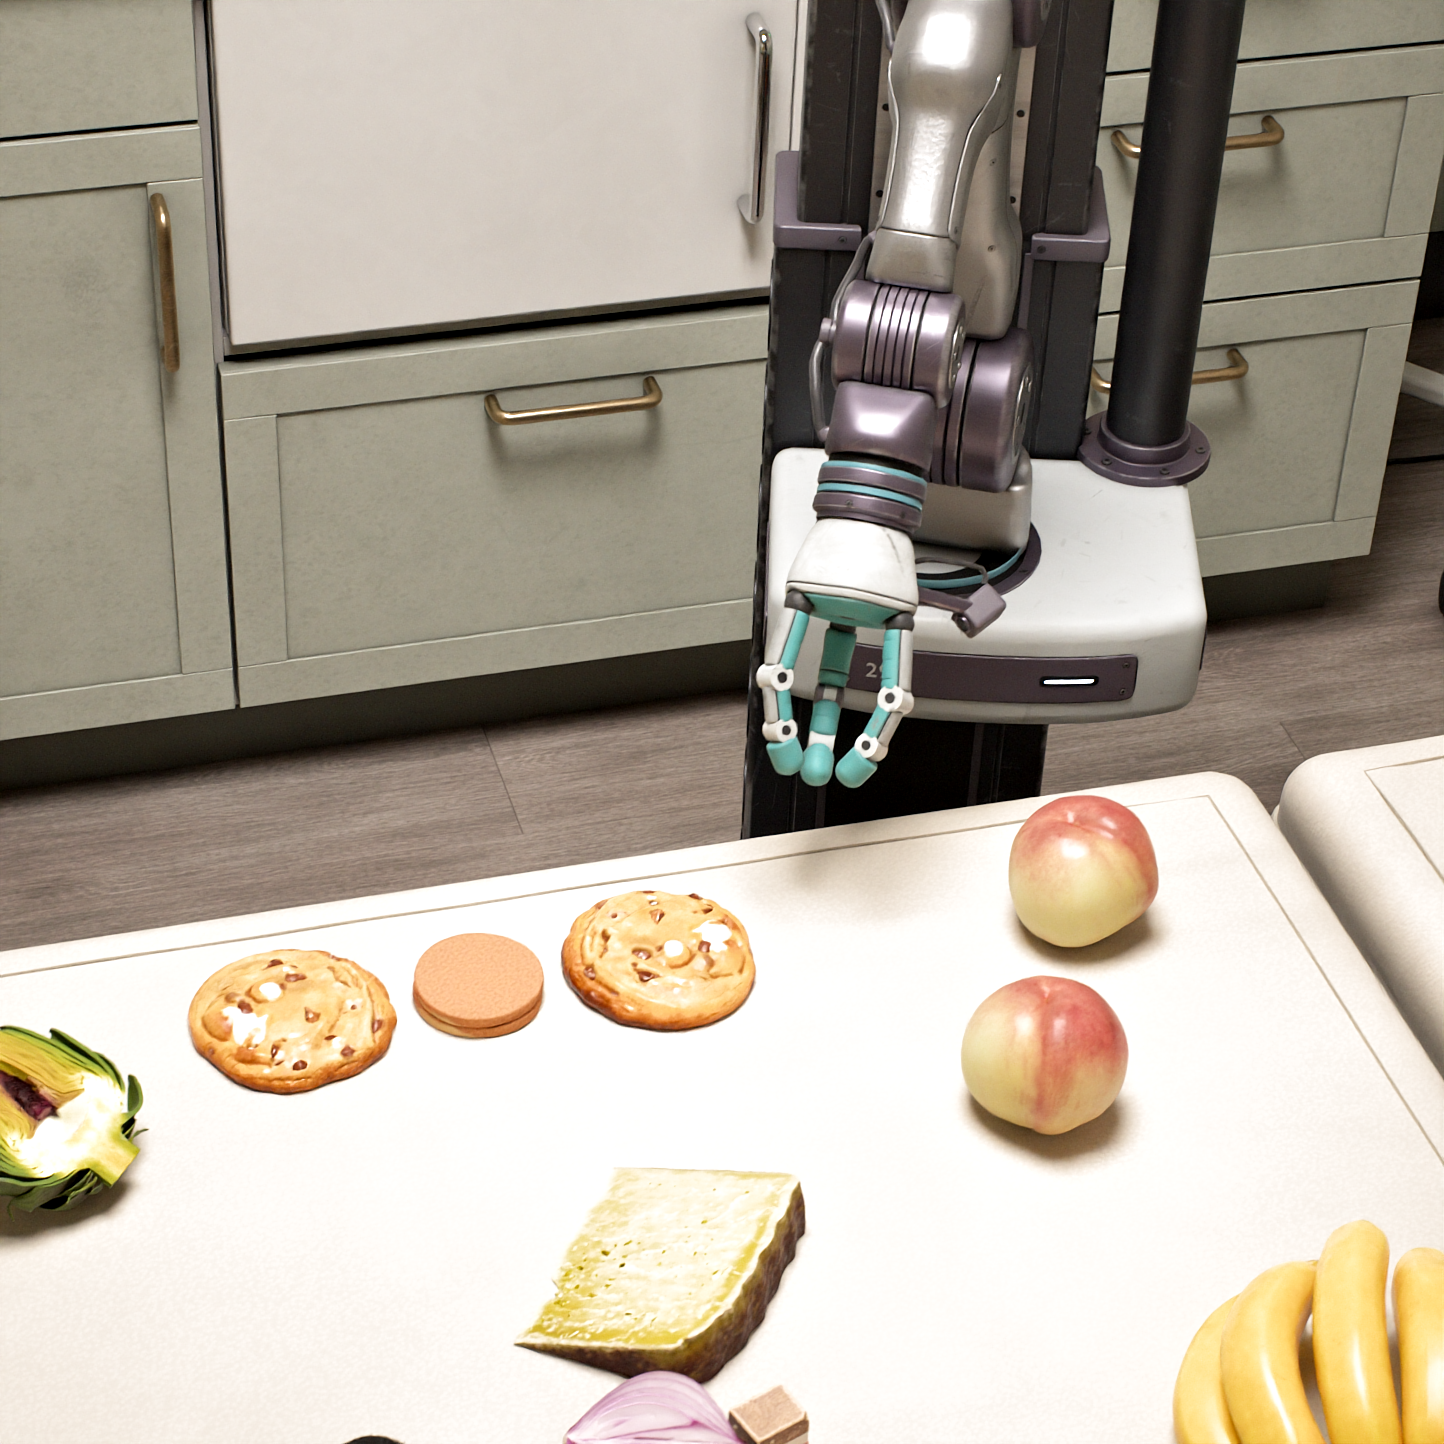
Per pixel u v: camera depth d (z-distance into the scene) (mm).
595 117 2766
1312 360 3132
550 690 3201
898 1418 1599
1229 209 3004
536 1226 1689
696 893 1902
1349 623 3393
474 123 2739
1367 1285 1559
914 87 1840
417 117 2721
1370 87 2964
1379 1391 1513
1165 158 2099
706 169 2825
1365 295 3099
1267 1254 1694
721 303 3392
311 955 1819
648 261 2862
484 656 3064
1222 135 2097
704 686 3250
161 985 1822
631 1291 1634
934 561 1881
